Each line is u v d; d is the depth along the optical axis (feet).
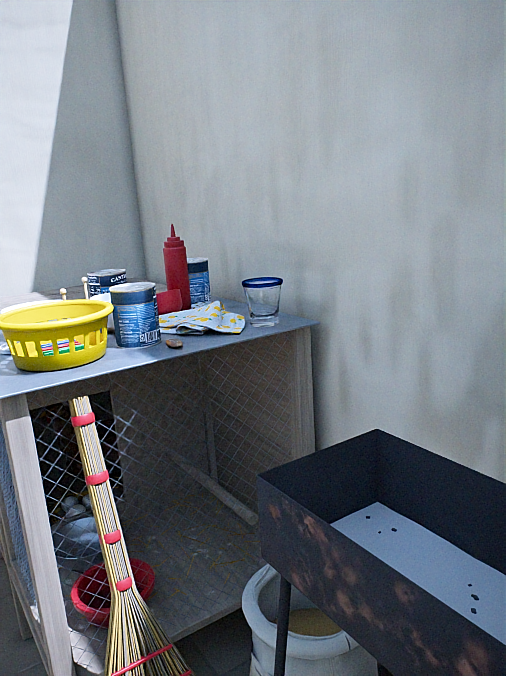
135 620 3.086
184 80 4.931
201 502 5.347
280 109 3.911
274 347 4.258
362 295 3.588
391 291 3.373
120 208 6.225
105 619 3.813
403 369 3.415
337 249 3.701
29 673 4.443
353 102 3.334
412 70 2.947
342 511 2.866
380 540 2.665
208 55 4.536
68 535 4.724
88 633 3.837
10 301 5.281
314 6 3.448
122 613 3.058
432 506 2.675
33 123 5.596
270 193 4.198
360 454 2.862
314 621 3.972
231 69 4.307
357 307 3.648
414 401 3.391
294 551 2.361
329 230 3.730
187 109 4.985
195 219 5.258
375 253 3.422
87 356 3.247
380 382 3.605
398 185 3.173
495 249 2.748
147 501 5.238
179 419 5.265
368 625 2.025
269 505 2.464
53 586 3.244
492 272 2.786
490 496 2.382
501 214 2.687
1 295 5.723
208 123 4.737
